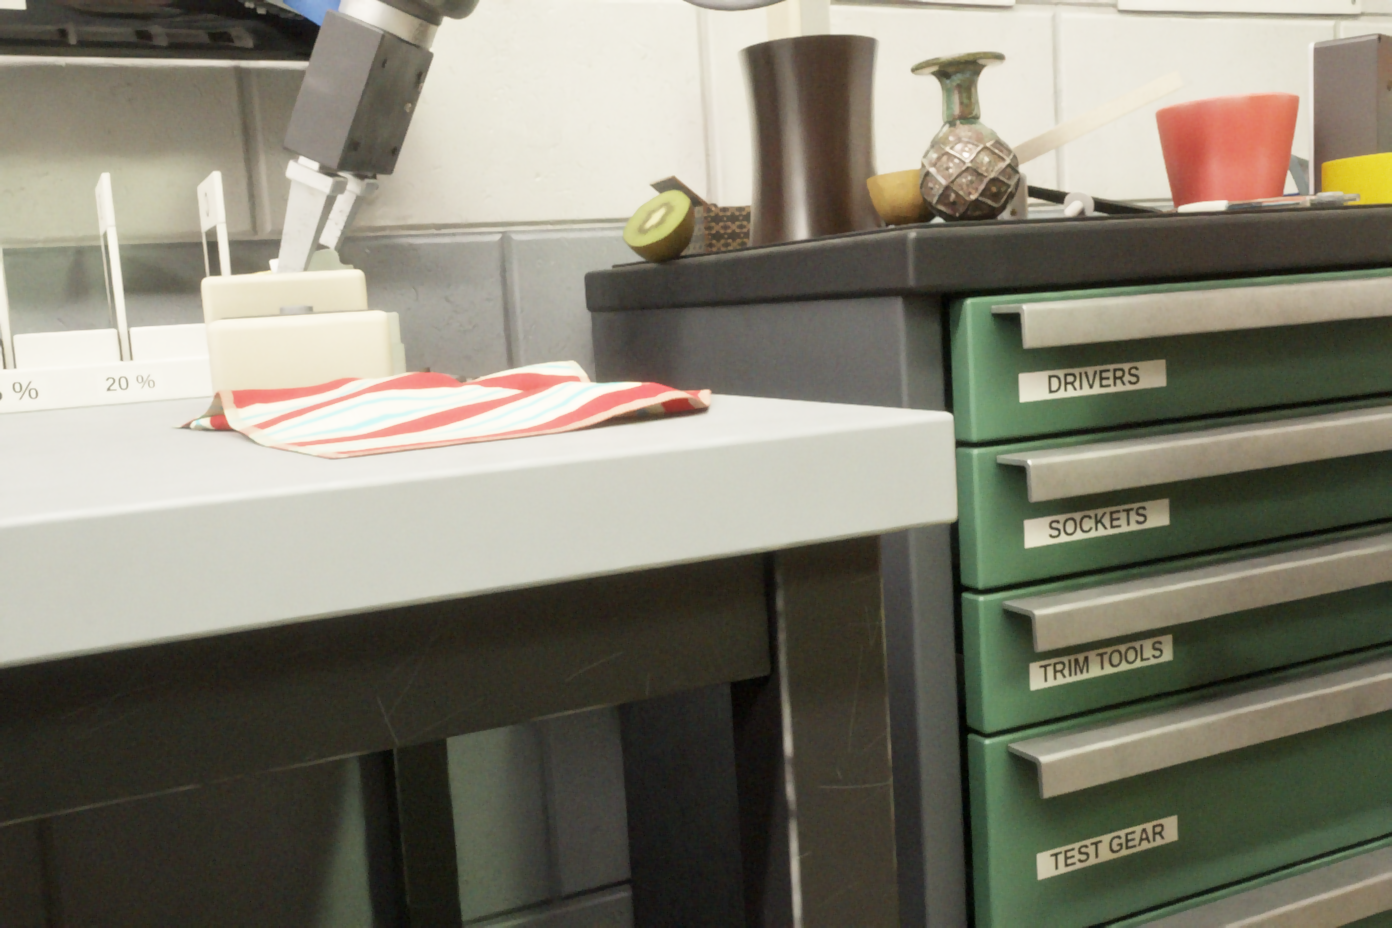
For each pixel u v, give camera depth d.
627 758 1.239
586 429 0.510
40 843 1.069
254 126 1.095
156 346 0.932
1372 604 0.930
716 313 0.983
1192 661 0.864
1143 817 0.856
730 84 1.270
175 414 0.770
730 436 0.452
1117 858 0.850
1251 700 0.860
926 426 0.481
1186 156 1.112
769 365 0.920
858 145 0.959
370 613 0.429
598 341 1.195
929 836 0.812
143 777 0.404
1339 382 0.900
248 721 0.416
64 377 0.902
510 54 1.179
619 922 1.287
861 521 0.473
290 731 0.421
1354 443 0.867
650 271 1.067
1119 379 0.821
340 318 0.706
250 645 0.414
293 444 0.512
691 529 0.445
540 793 1.243
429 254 1.162
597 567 0.432
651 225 1.046
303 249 0.877
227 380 0.690
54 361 0.906
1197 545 0.858
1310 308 0.841
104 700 0.398
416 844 1.125
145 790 0.405
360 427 0.541
